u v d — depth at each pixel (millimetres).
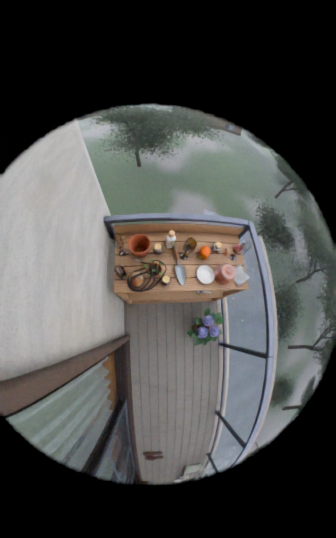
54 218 410
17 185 202
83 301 667
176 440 1386
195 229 1036
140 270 1033
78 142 406
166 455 1328
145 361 1600
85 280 694
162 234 1079
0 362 190
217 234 1076
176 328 1658
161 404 1501
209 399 1493
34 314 337
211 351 1602
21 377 235
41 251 366
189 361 1589
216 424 1413
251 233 932
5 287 236
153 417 1469
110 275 1156
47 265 400
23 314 294
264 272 868
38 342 341
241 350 1138
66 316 510
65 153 354
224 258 1040
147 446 1373
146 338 1645
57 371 336
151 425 1446
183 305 1701
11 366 222
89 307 734
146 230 1053
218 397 1493
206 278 1009
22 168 186
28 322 310
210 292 1331
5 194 174
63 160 363
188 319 1673
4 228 210
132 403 1510
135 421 1460
